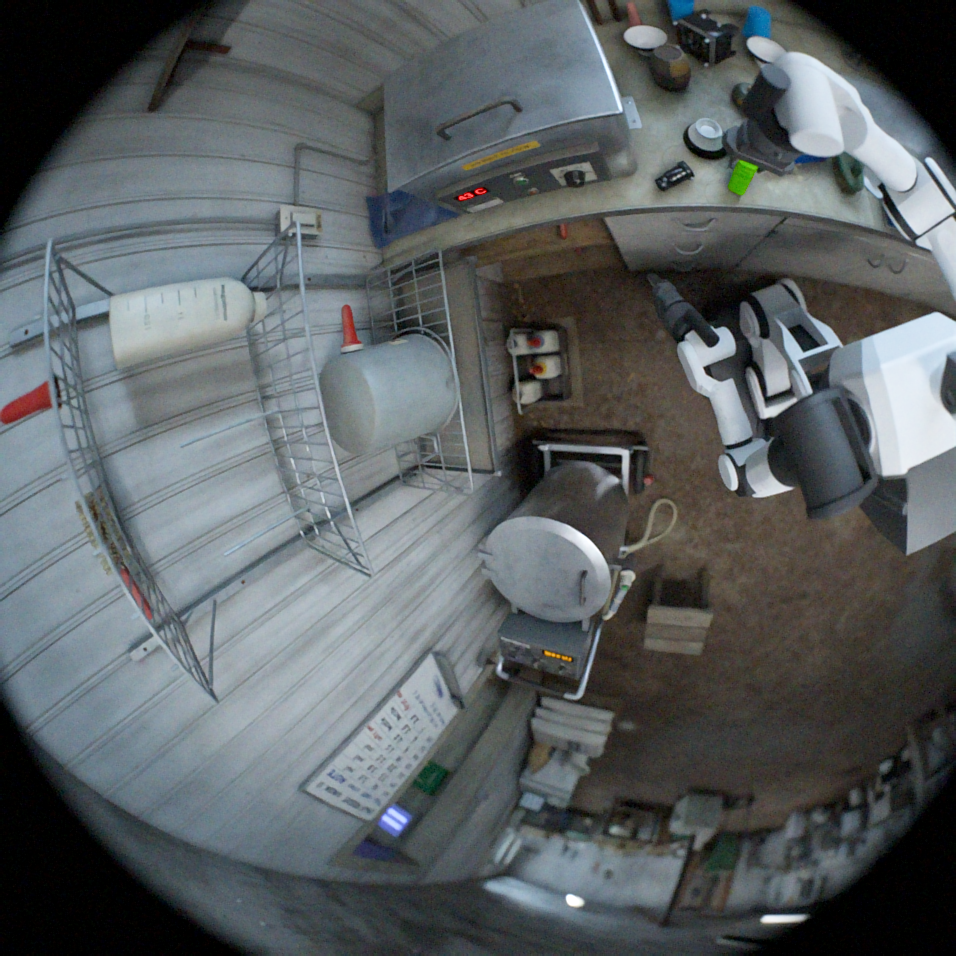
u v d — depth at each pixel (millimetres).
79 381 200
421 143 388
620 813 3151
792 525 1230
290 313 597
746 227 508
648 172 432
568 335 1493
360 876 594
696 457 1408
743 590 1481
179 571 408
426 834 1234
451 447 992
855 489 220
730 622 1582
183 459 424
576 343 1491
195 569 441
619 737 2580
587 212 531
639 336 1340
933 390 132
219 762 365
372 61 355
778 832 1884
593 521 1012
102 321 227
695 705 1946
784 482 352
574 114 276
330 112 473
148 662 303
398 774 924
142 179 179
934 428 141
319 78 354
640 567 1776
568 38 194
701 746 2094
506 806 2357
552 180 463
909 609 797
